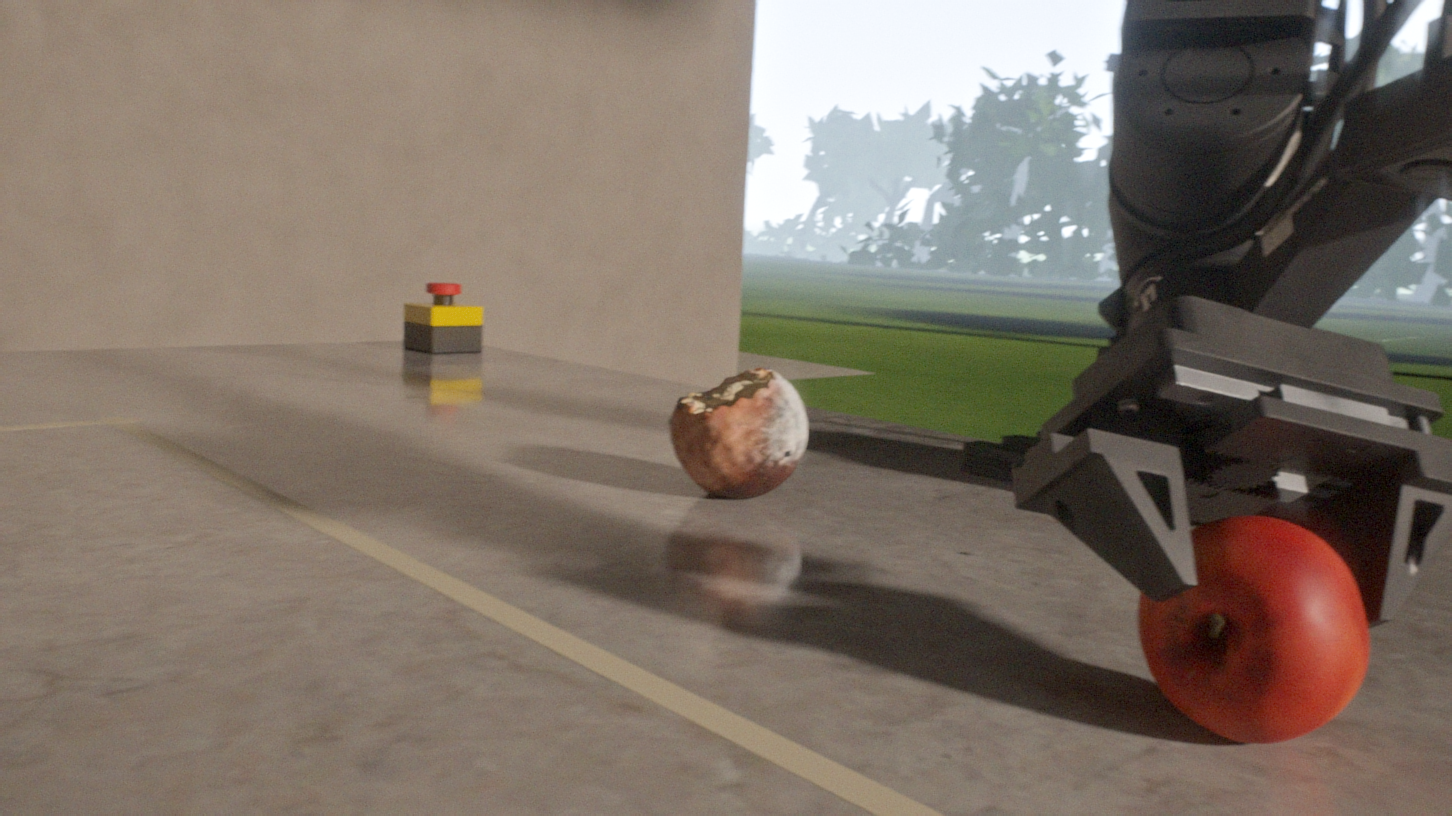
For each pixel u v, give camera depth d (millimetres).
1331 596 319
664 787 296
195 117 1832
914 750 326
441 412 872
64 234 1726
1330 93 327
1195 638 339
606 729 329
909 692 368
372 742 313
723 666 382
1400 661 422
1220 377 340
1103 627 444
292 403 878
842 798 295
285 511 553
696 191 2620
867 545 548
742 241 2749
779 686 368
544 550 510
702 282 2676
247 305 1936
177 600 419
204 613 407
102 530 505
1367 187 313
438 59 2116
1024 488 366
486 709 338
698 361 2706
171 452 675
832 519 596
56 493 566
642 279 2545
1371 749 343
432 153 2136
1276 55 338
